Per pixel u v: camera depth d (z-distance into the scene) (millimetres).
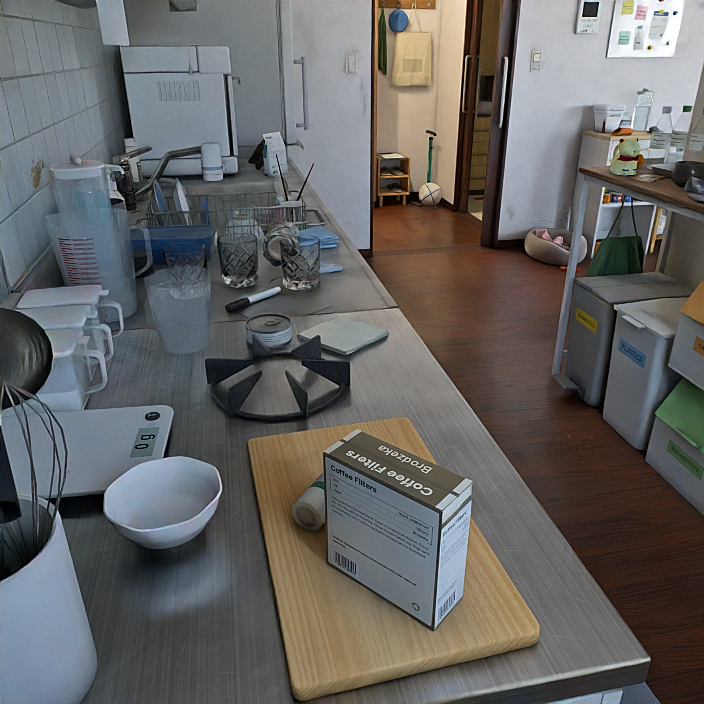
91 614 525
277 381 891
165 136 2211
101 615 524
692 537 1800
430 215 5285
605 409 2348
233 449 740
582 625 512
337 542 532
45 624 405
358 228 4138
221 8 2503
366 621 498
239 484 681
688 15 3970
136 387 878
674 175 1954
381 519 484
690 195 1819
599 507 1919
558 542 598
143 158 2228
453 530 462
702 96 2277
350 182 3997
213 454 732
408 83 5407
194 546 596
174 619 520
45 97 1301
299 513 587
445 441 753
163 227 1440
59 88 1425
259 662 483
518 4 3736
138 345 1003
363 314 1114
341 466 493
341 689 458
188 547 595
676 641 1485
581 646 494
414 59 5328
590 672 476
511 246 4407
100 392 866
